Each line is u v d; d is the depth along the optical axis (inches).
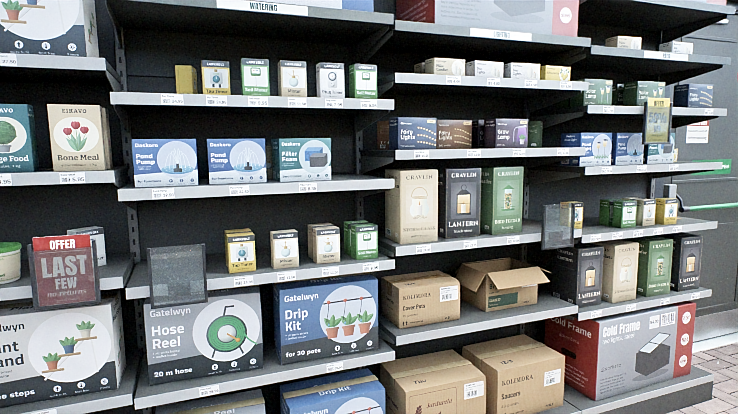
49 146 68.53
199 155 76.12
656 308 97.36
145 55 71.68
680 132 120.01
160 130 73.62
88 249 56.68
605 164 90.13
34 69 56.49
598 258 91.61
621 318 92.28
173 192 60.15
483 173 82.54
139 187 61.19
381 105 69.14
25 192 68.10
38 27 54.48
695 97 96.18
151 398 62.08
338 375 79.57
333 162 84.46
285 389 75.21
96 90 69.87
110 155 63.06
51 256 55.36
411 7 78.12
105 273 60.93
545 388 88.39
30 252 54.34
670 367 99.66
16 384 58.48
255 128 78.84
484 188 82.52
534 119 96.53
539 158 94.93
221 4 59.68
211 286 63.24
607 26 103.77
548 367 88.11
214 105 60.77
